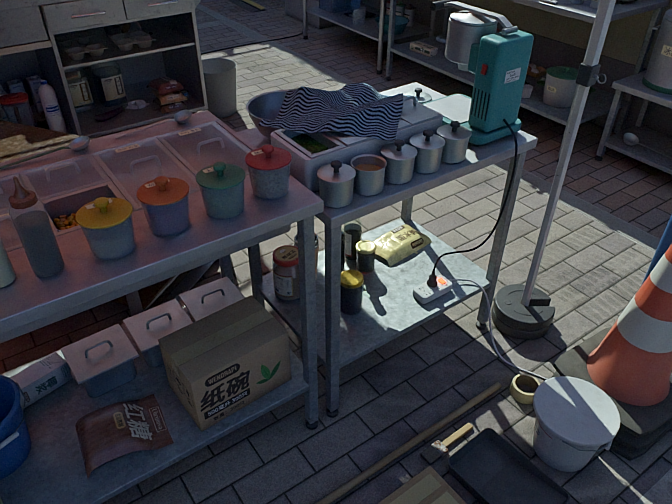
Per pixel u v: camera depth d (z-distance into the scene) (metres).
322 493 1.665
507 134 1.700
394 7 3.957
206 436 1.561
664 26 2.801
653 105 3.330
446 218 2.806
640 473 1.722
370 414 1.886
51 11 2.784
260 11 5.731
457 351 2.110
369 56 4.683
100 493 1.428
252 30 5.223
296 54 4.703
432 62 3.879
